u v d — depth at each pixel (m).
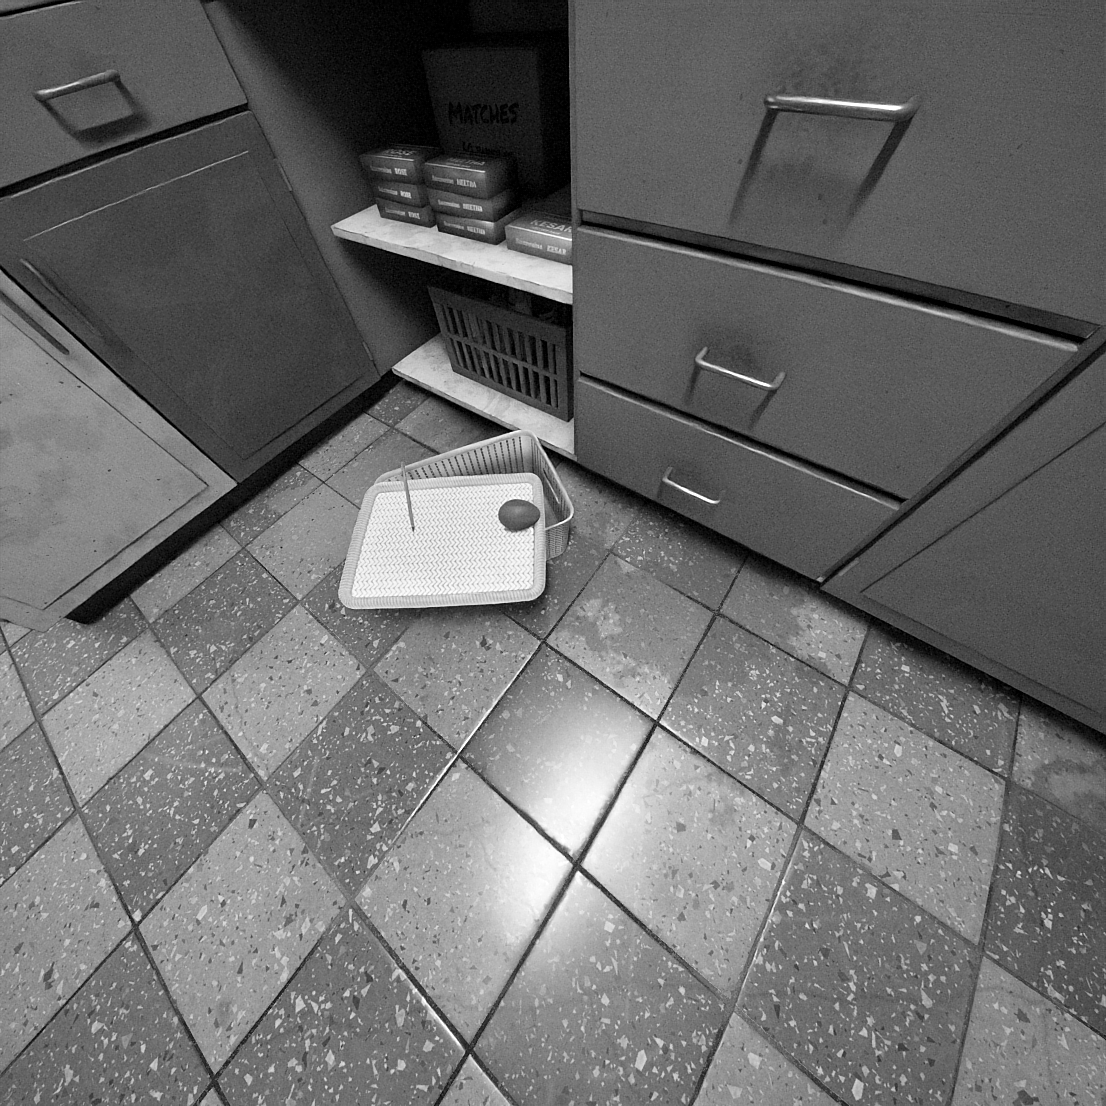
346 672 0.782
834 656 0.723
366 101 0.808
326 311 0.934
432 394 1.225
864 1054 0.465
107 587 0.890
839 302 0.395
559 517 0.899
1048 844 0.553
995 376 0.359
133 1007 0.539
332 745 0.712
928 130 0.283
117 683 0.806
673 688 0.719
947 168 0.291
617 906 0.565
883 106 0.268
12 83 0.474
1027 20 0.226
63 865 0.639
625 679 0.734
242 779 0.692
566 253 0.649
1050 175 0.263
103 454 0.731
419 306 1.155
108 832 0.661
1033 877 0.535
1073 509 0.388
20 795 0.702
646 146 0.399
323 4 0.681
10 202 0.519
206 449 0.873
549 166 0.800
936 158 0.290
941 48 0.254
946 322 0.355
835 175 0.332
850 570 0.632
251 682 0.787
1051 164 0.259
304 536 0.973
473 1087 0.479
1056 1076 0.435
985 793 0.594
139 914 0.597
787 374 0.478
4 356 0.579
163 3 0.536
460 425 1.142
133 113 0.567
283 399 0.952
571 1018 0.506
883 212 0.330
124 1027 0.527
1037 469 0.388
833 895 0.549
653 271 0.488
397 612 0.843
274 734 0.730
